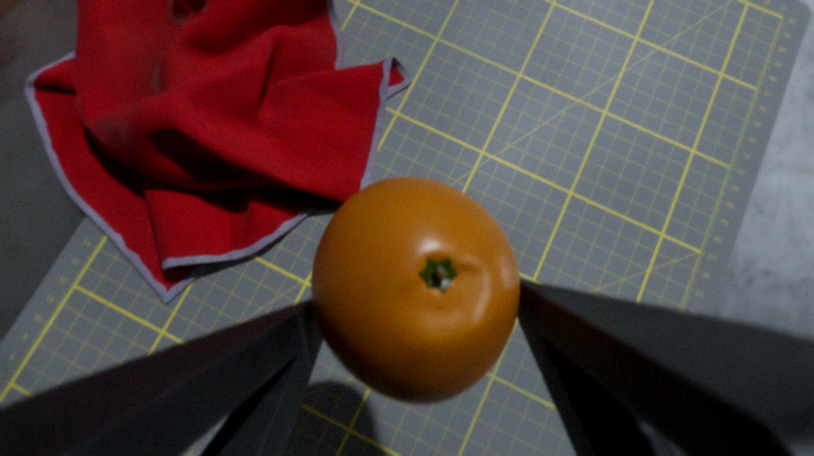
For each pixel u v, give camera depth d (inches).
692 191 8.81
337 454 7.69
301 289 8.28
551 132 9.03
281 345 3.45
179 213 8.15
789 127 9.25
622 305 2.90
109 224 8.43
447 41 9.43
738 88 9.31
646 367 2.06
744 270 8.60
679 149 8.99
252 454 3.04
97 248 8.38
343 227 3.45
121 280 8.26
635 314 2.67
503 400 7.92
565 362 3.41
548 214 8.66
